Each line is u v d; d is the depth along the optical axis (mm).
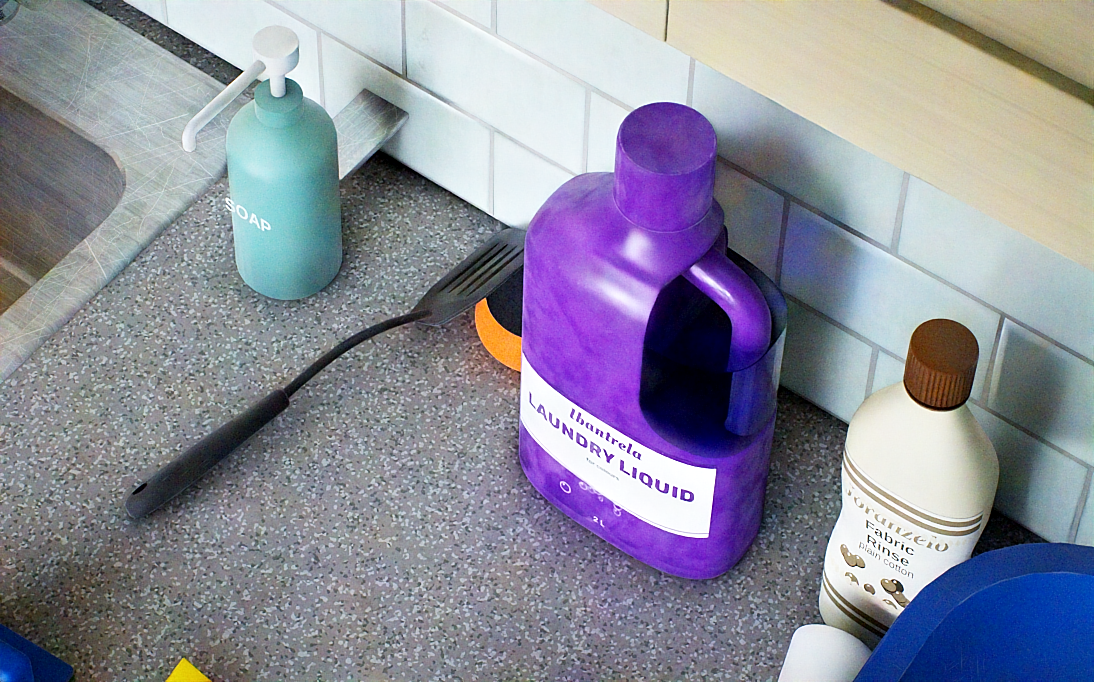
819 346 1565
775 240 1533
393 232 1697
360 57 1690
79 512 1536
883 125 948
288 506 1544
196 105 1768
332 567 1516
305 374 1577
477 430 1588
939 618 1170
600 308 1397
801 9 939
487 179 1681
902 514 1380
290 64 1540
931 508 1364
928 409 1330
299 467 1564
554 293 1418
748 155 1503
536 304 1441
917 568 1406
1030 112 898
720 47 979
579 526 1541
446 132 1677
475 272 1649
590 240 1390
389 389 1608
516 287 1628
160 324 1637
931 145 938
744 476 1456
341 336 1636
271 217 1597
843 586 1455
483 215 1710
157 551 1519
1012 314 1440
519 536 1535
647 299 1379
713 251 1383
